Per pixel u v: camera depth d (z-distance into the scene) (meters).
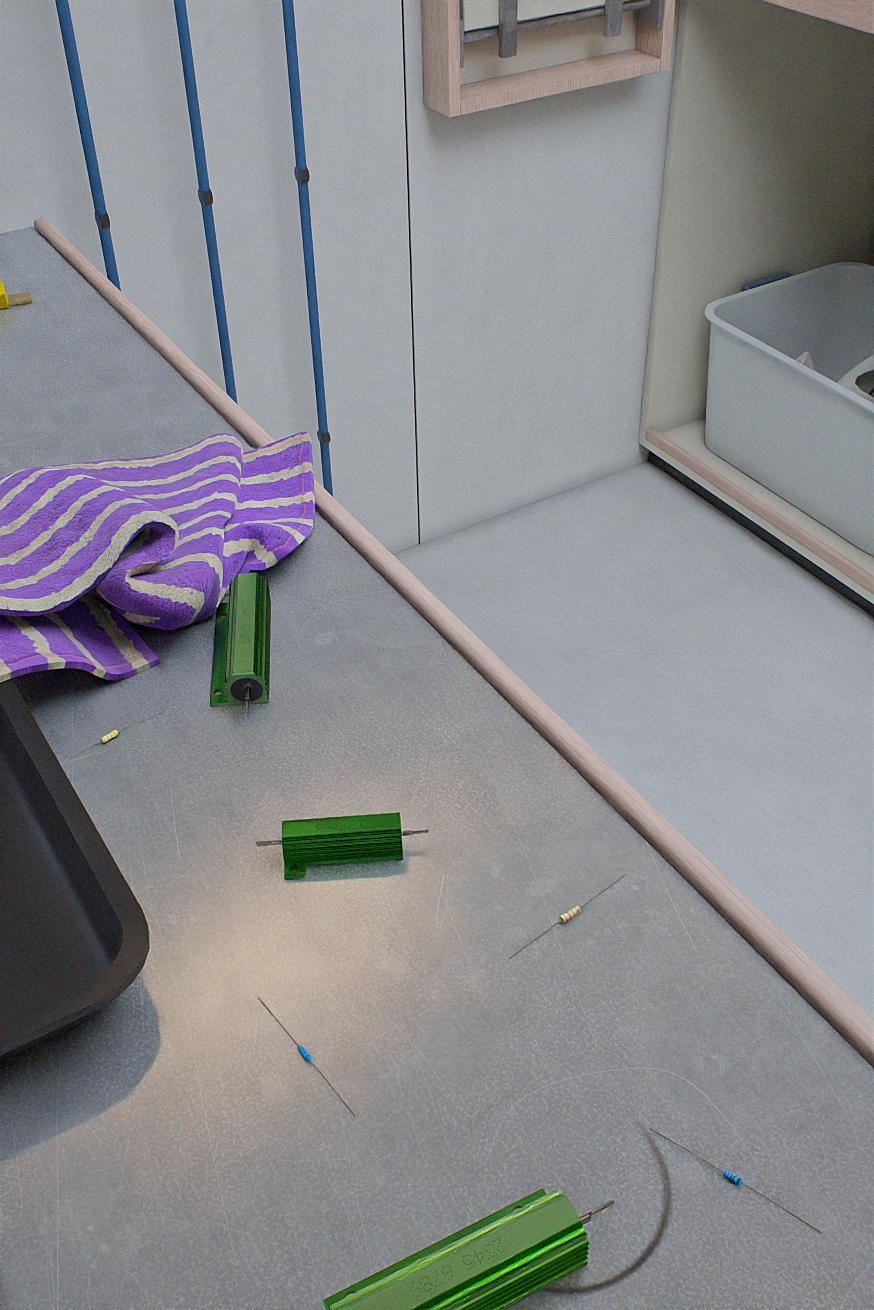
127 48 1.577
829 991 0.488
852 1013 0.480
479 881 0.541
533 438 2.299
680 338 2.329
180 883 0.543
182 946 0.518
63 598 0.632
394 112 1.812
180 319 1.810
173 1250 0.424
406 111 1.823
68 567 0.647
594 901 0.531
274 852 0.555
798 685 1.988
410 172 1.877
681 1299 0.409
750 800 1.806
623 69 1.890
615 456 2.438
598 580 2.202
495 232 2.014
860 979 1.575
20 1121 0.460
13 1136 0.456
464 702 0.626
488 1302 0.398
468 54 1.814
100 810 0.576
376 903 0.533
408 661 0.650
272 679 0.641
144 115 1.631
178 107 1.649
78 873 0.528
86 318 0.956
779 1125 0.454
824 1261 0.418
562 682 2.003
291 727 0.615
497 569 2.231
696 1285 0.412
